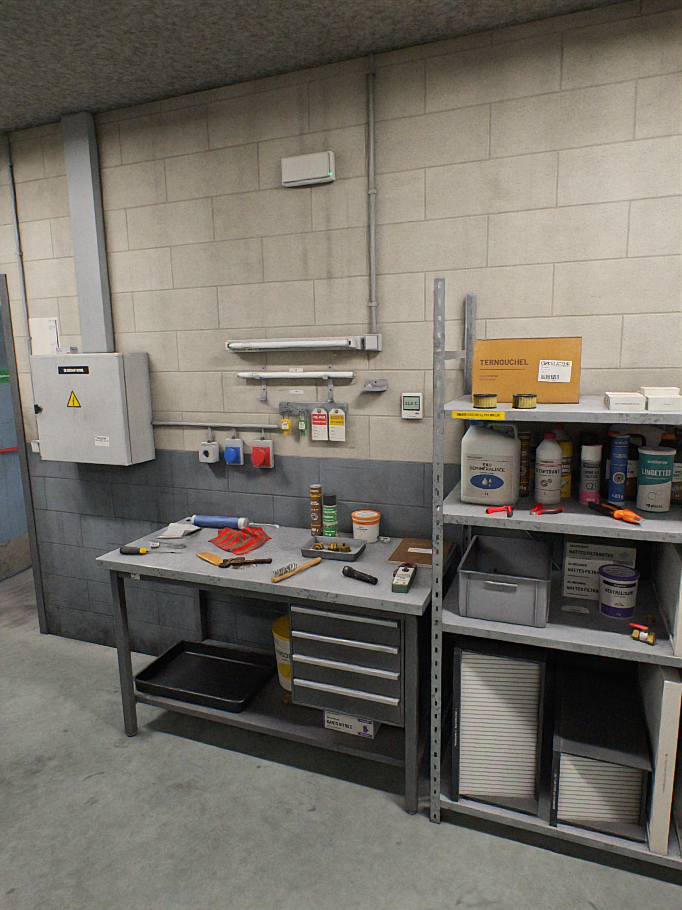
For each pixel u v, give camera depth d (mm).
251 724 2384
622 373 2177
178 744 2534
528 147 2161
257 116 2520
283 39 2174
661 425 2070
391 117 2319
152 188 2769
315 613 2115
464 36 2174
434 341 1792
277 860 1945
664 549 1994
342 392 2596
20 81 2458
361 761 2407
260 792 2248
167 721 2695
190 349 2846
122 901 1808
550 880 1850
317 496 2619
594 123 2071
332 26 2093
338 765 2387
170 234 2777
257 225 2607
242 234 2641
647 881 1838
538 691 1963
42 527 3428
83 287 2943
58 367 2895
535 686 1961
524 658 1900
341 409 2603
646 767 1819
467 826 2067
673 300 2077
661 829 1807
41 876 1900
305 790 2254
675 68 1959
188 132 2651
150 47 2210
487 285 2297
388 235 2404
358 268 2473
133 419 2866
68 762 2434
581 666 2419
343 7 1978
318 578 2166
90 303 2944
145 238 2831
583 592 2104
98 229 2869
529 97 2131
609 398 1713
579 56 2053
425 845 1992
